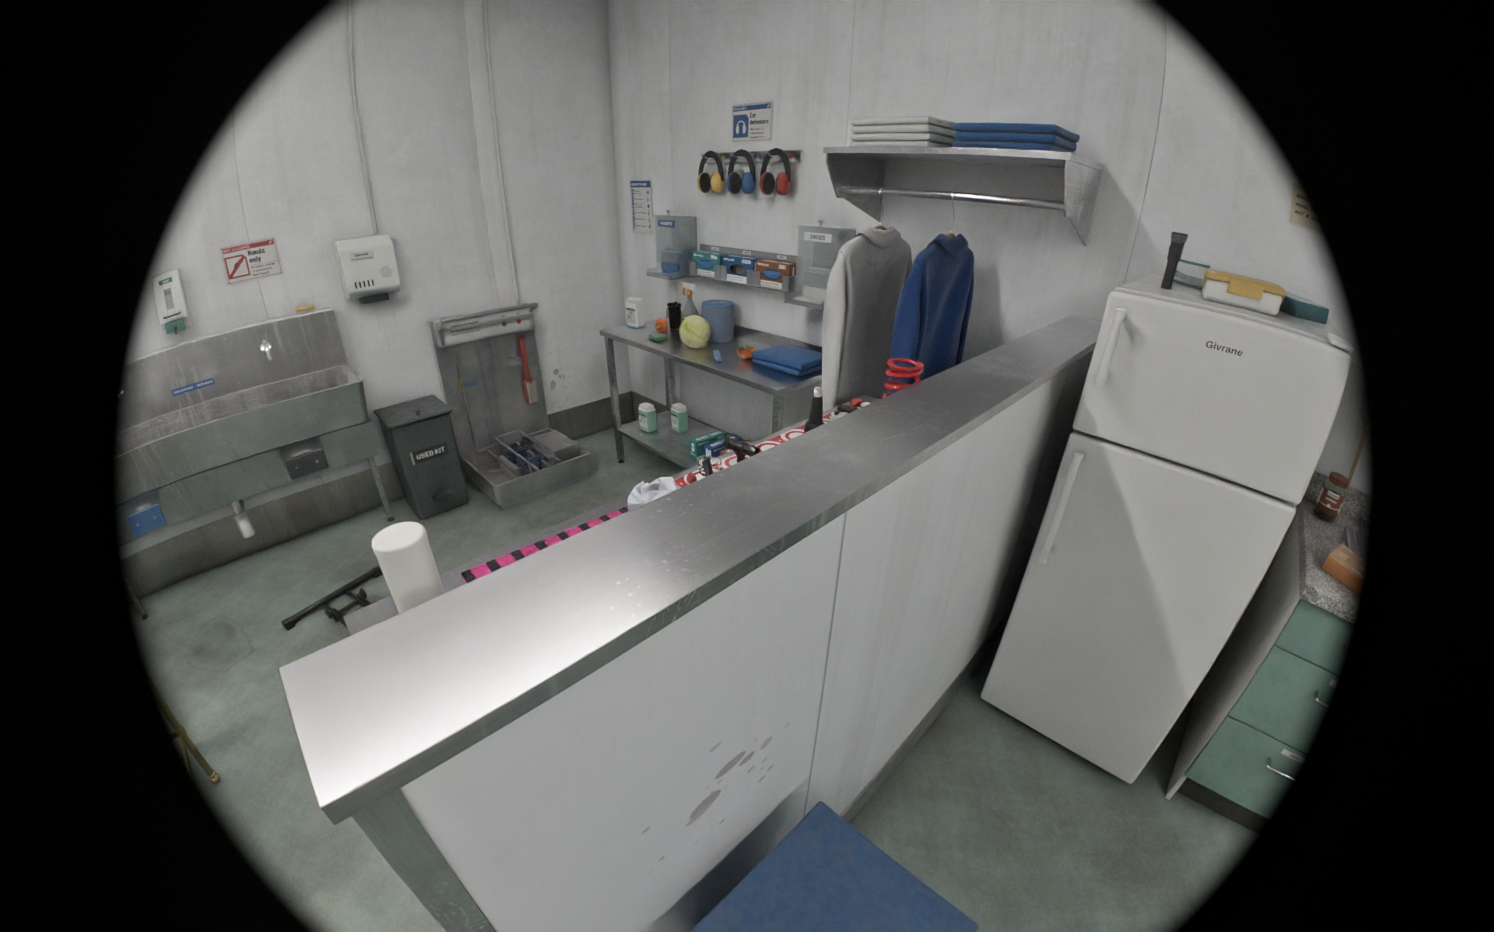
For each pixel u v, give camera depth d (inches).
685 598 21.19
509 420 131.95
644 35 107.97
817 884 33.55
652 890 31.51
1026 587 63.61
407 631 18.97
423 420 105.82
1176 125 54.79
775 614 29.73
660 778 27.29
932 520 42.70
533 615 19.99
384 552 25.01
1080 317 70.50
